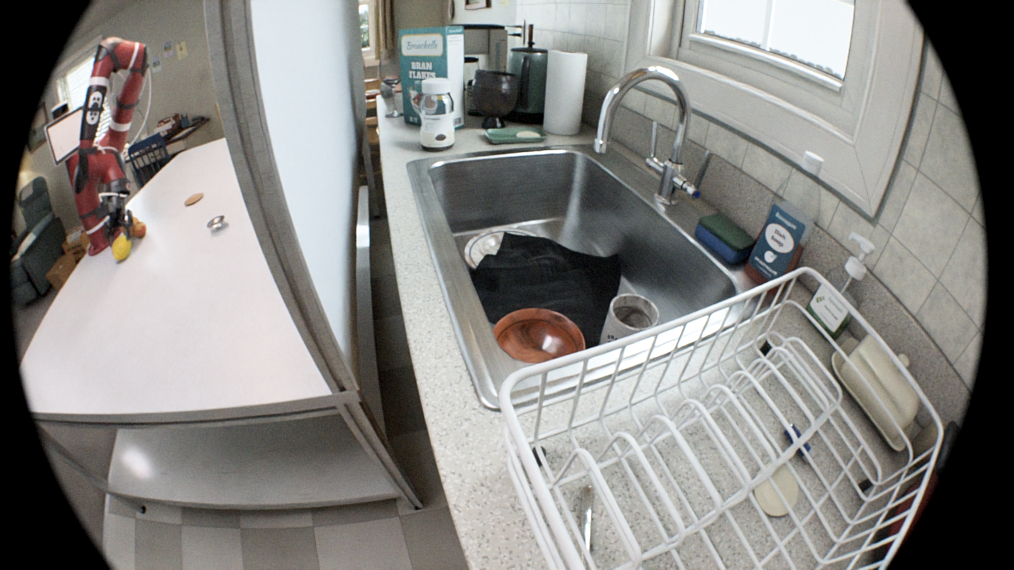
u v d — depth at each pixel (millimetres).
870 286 332
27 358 337
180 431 824
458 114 922
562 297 699
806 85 423
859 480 202
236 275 688
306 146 392
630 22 723
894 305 289
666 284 624
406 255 498
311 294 372
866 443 214
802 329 389
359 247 1670
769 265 425
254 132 250
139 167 1810
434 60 819
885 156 271
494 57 1180
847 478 210
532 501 190
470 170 787
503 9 1460
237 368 499
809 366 338
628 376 265
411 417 1250
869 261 338
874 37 240
